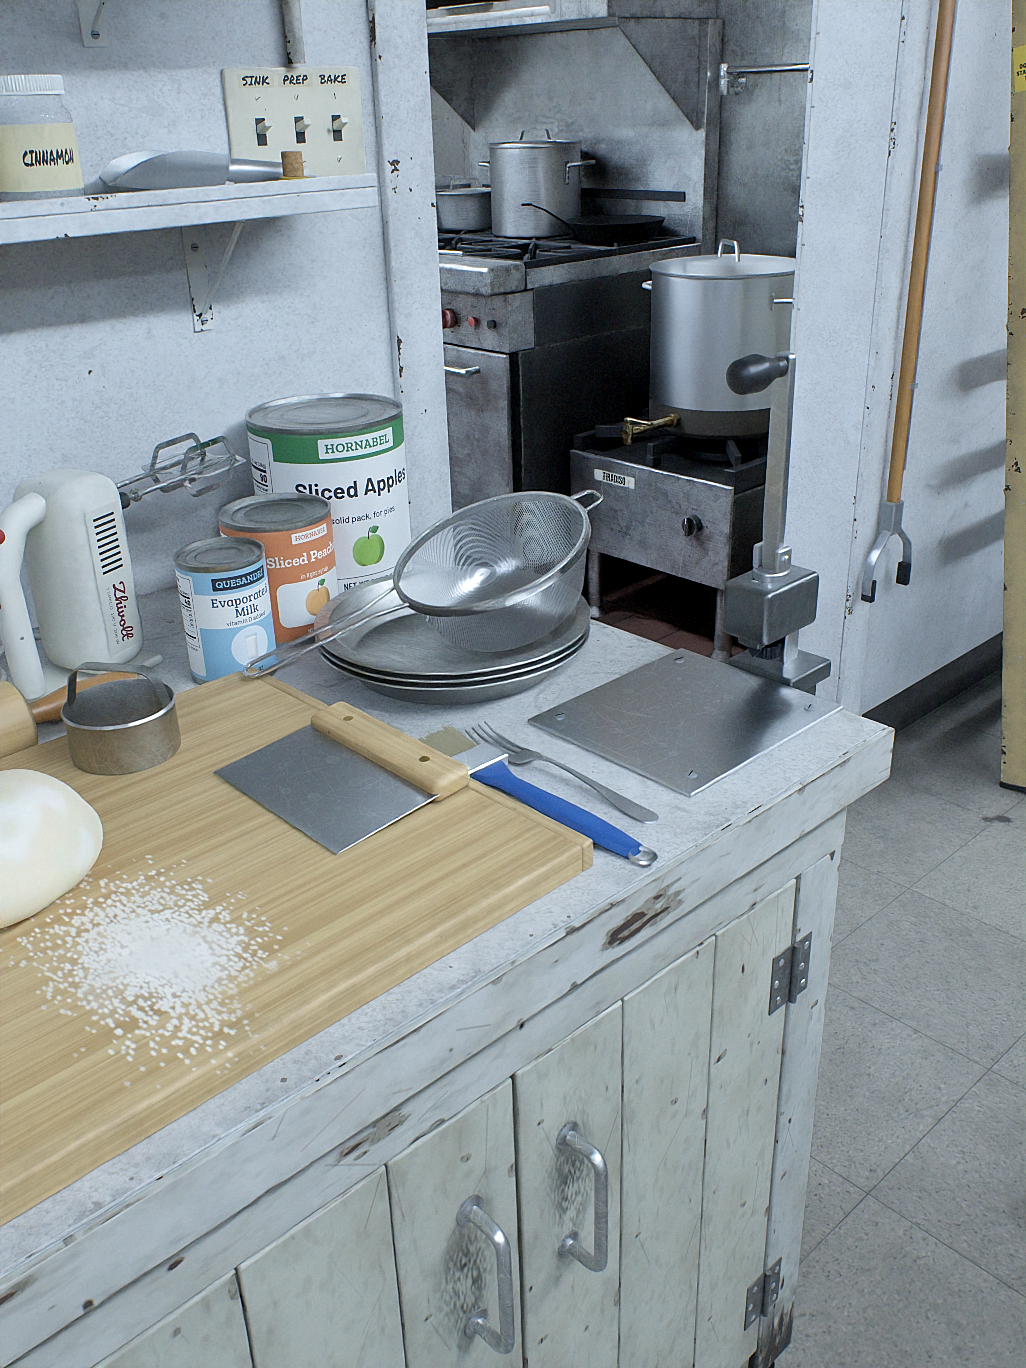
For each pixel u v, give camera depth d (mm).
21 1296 541
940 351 2251
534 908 766
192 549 1075
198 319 1230
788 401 949
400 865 775
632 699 1016
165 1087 606
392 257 1356
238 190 1077
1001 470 2567
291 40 1196
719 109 3112
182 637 1176
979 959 1919
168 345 1219
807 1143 1174
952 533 2500
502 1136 819
